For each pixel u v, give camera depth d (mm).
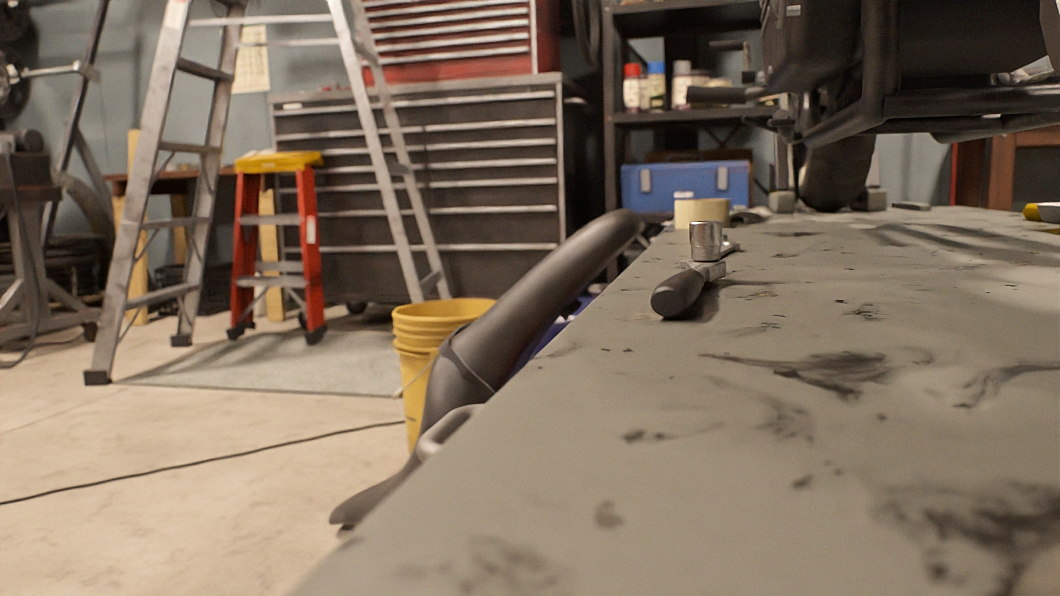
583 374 326
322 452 1912
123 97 4598
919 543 165
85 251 4191
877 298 497
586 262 1184
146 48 4499
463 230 3245
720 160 3154
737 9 2980
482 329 1249
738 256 796
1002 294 496
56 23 4646
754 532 174
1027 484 194
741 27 3257
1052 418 244
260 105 4356
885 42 651
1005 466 206
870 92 679
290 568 1320
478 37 3111
